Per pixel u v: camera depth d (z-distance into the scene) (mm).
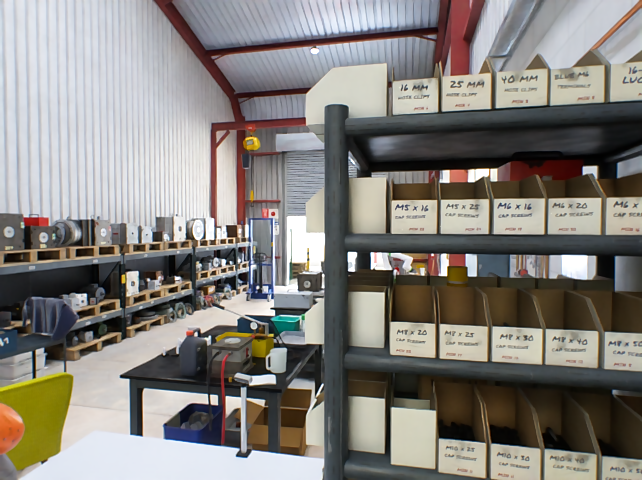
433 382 1218
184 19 9437
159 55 8698
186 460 1885
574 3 1974
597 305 1123
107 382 4785
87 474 1778
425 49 10002
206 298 9224
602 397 1123
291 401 3603
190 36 9765
